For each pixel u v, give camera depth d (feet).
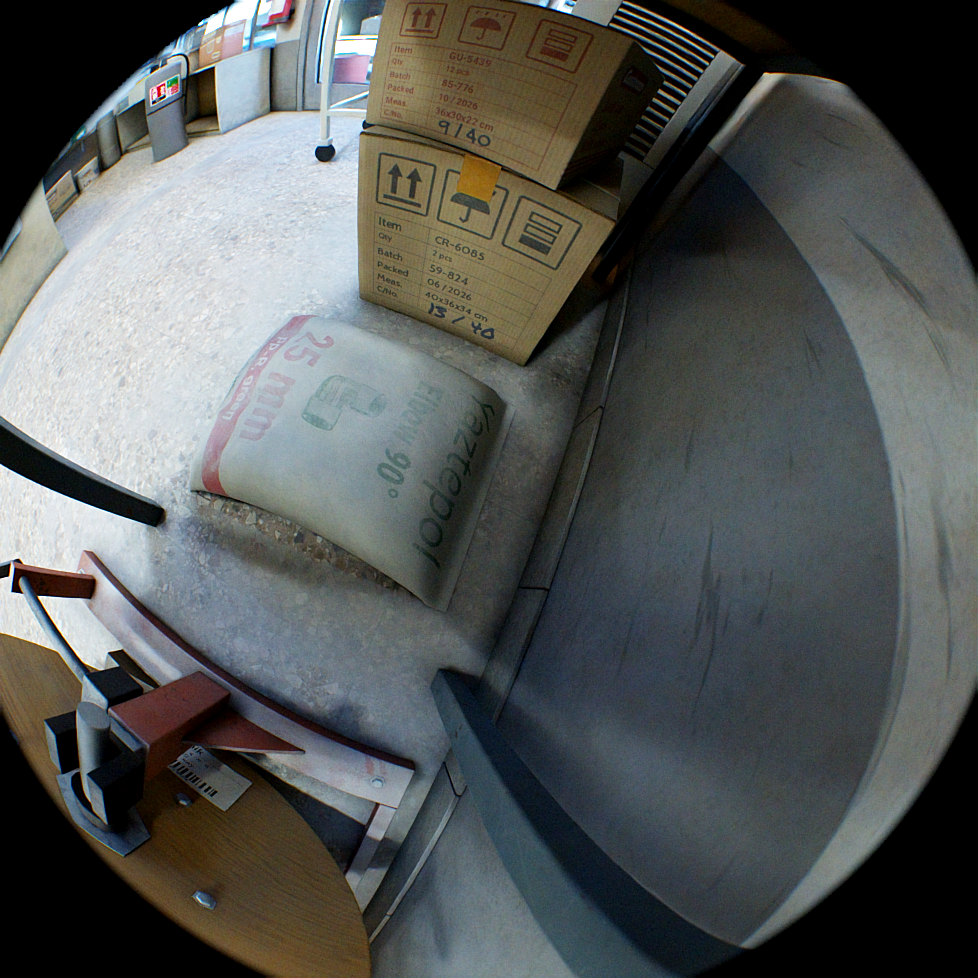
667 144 1.465
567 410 2.036
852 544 0.308
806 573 0.381
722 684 0.440
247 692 1.098
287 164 2.179
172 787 0.519
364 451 1.187
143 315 1.415
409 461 1.269
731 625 0.492
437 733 1.339
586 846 0.311
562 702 0.860
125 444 1.226
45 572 0.540
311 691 1.247
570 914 0.170
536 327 1.698
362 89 2.458
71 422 1.075
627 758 0.527
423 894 0.668
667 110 1.197
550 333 2.195
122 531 1.119
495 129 0.797
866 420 0.325
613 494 1.216
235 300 1.649
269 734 1.032
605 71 0.453
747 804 0.241
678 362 1.111
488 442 1.755
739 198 0.897
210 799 0.611
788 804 0.180
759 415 0.627
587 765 0.612
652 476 1.010
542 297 1.500
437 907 0.555
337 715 1.245
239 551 1.330
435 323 1.917
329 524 1.156
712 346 0.914
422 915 0.554
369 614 1.431
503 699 1.176
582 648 0.927
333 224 2.028
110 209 1.420
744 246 0.828
